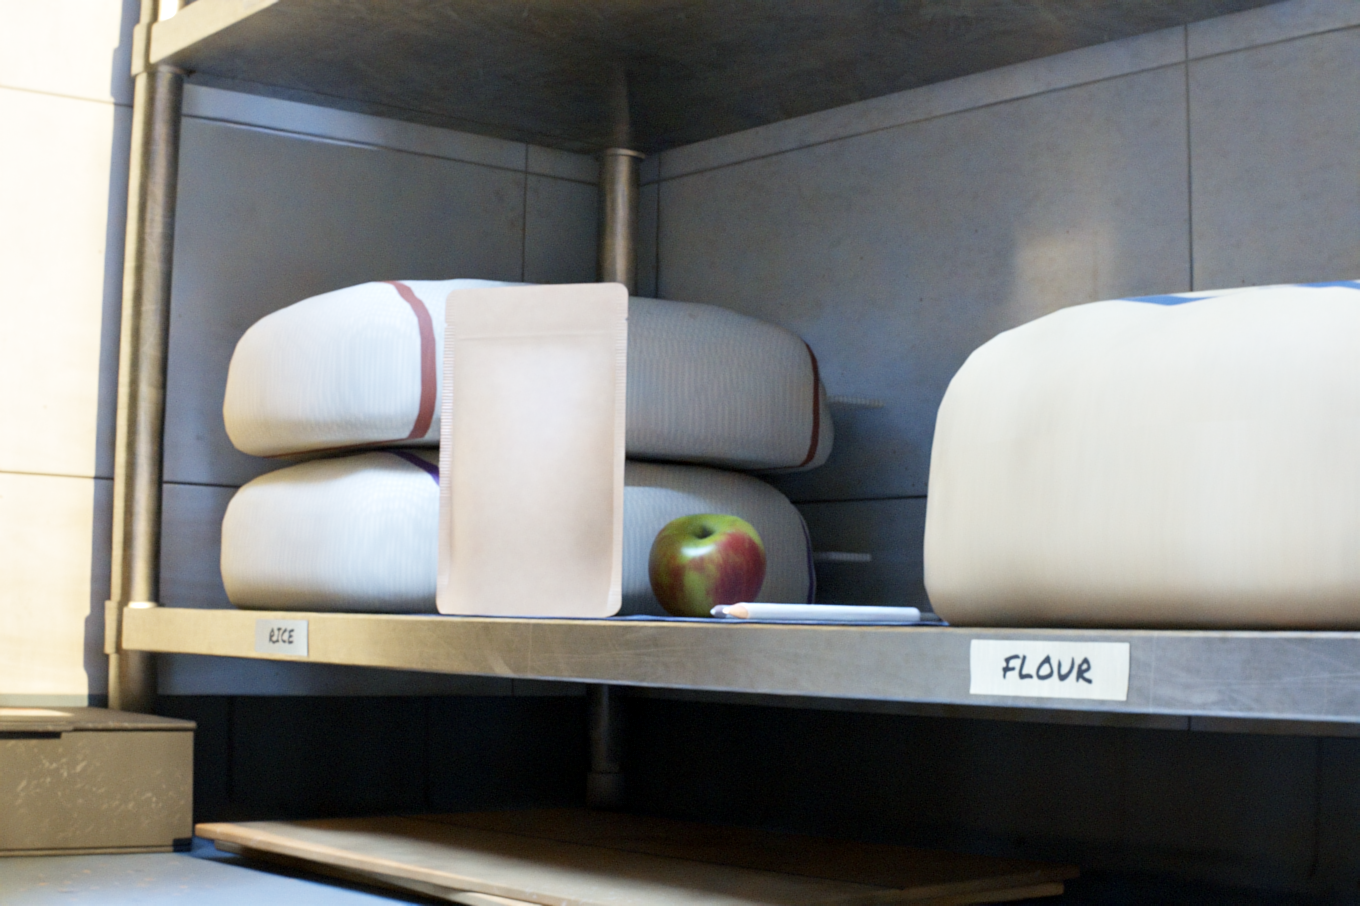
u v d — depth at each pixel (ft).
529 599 4.001
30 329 5.105
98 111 5.238
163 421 5.116
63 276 5.166
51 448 5.131
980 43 4.800
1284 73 4.430
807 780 5.525
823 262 5.597
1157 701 2.552
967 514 2.993
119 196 5.271
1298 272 4.383
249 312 5.504
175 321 5.364
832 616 3.416
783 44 4.870
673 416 4.637
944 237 5.244
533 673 3.611
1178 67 4.670
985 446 2.966
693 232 6.043
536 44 4.915
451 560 4.153
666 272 6.132
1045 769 4.875
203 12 4.856
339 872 4.269
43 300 5.130
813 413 4.927
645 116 5.623
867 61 4.998
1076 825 4.787
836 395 5.015
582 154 6.226
